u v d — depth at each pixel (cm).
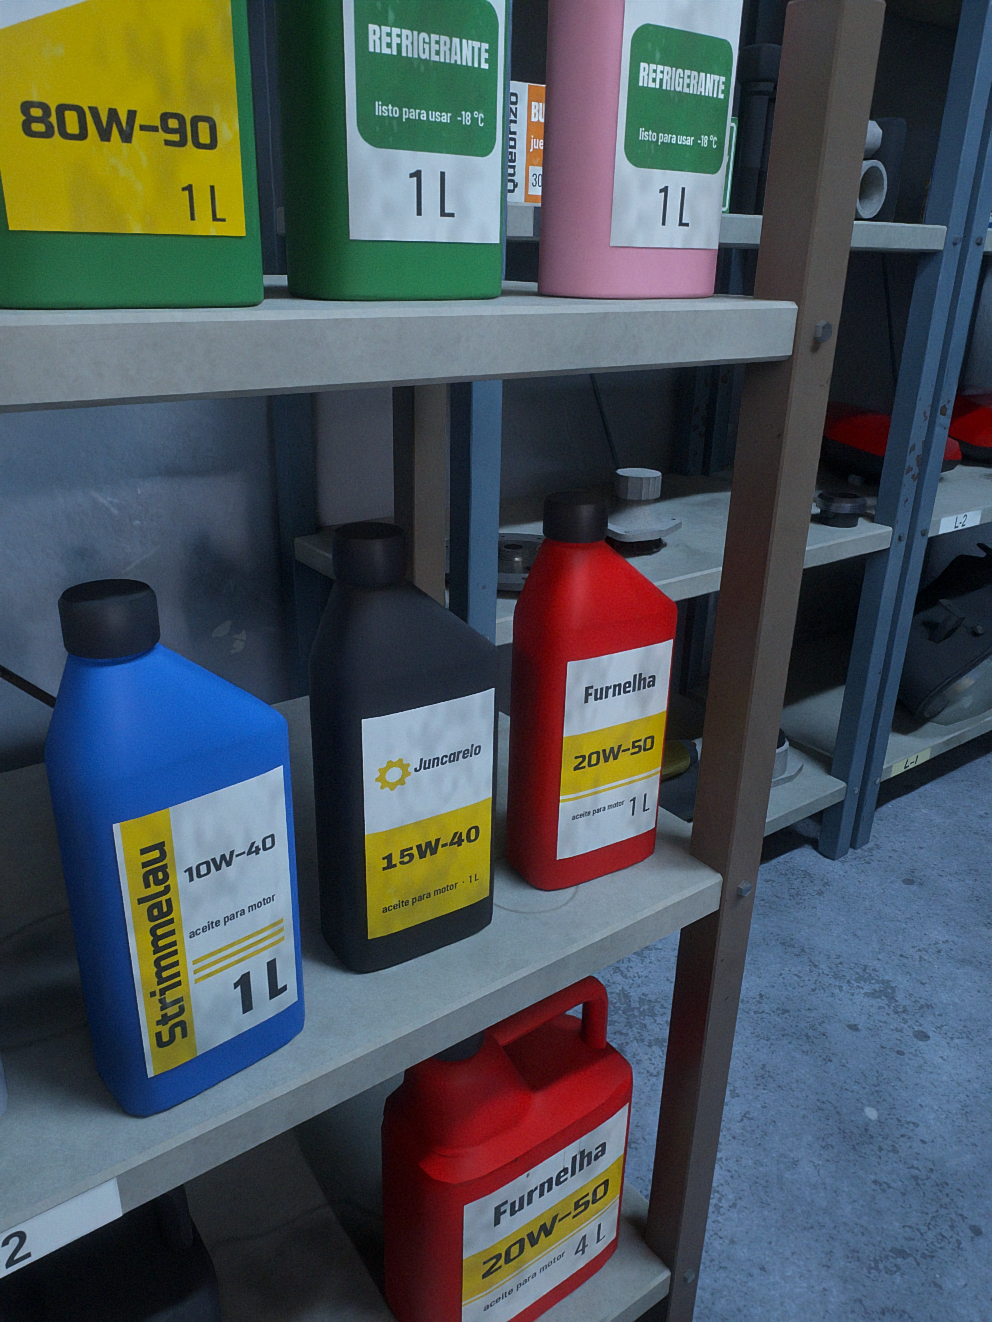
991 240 129.3
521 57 129.6
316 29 39.6
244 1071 49.9
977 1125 110.2
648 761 64.5
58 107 32.2
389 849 54.2
